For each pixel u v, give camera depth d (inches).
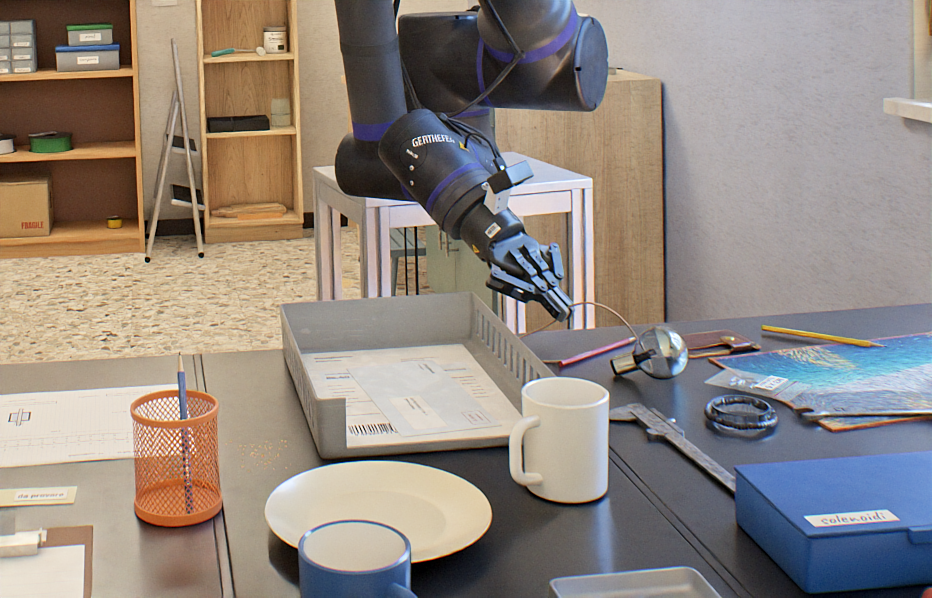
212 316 169.69
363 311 61.08
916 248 92.47
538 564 38.73
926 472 39.57
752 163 118.38
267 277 189.40
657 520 41.33
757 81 116.88
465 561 39.15
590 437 42.72
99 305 176.93
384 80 70.63
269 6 219.80
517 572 38.28
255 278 189.06
